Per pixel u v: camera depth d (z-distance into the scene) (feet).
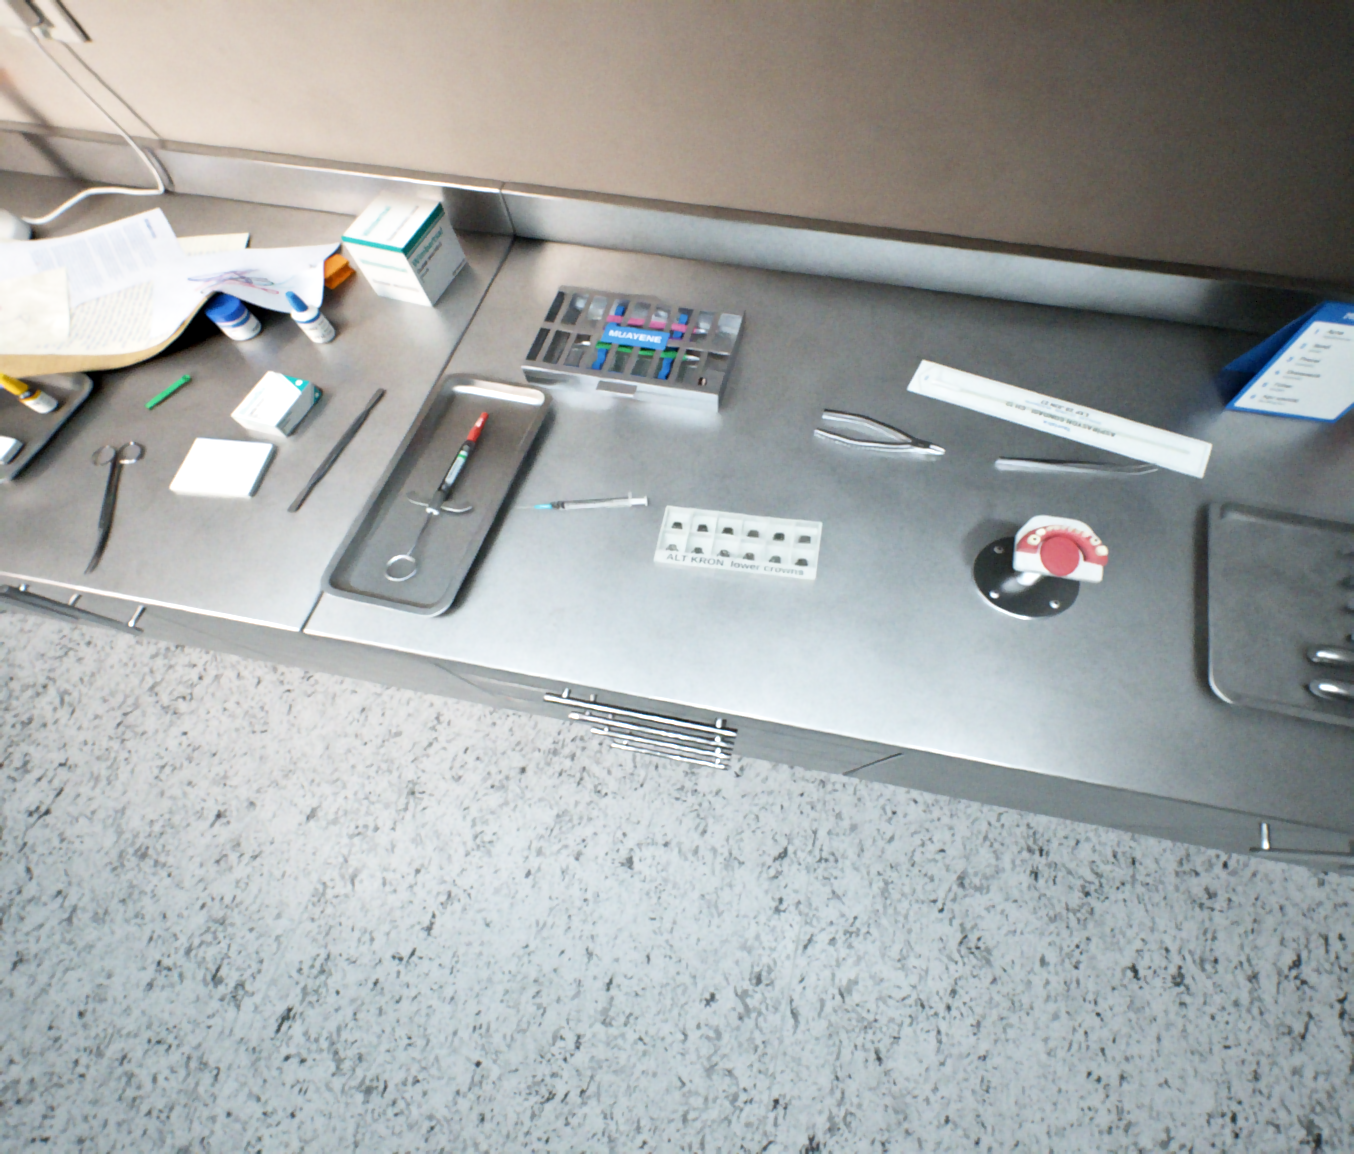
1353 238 2.225
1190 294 2.468
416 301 2.674
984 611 2.105
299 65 2.377
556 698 2.398
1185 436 2.375
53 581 2.188
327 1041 4.061
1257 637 2.051
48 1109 3.936
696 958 4.222
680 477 2.328
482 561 2.200
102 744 4.833
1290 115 1.927
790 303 2.667
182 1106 3.934
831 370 2.520
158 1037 4.080
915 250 2.521
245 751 4.800
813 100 2.146
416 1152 3.831
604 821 4.571
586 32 2.087
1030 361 2.527
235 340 2.620
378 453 2.386
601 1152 3.821
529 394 2.452
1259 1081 3.923
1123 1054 3.986
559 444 2.393
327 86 2.433
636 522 2.255
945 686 2.005
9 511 2.302
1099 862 4.427
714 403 2.389
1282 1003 4.084
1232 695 1.925
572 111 2.340
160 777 4.730
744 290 2.700
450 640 2.085
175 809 4.638
